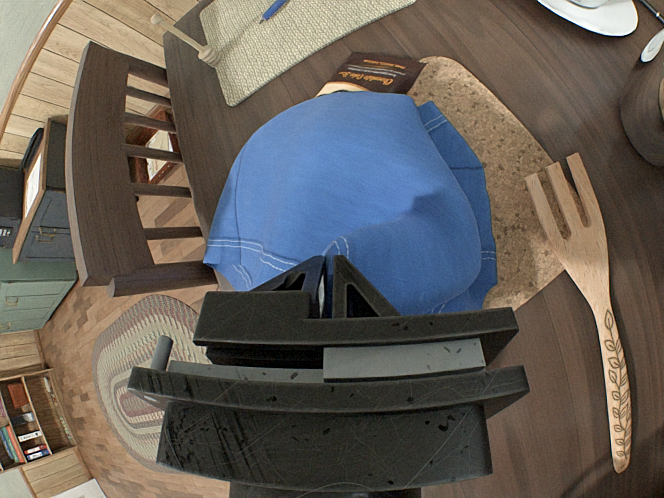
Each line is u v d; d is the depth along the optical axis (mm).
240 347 75
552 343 185
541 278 187
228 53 296
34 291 1382
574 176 168
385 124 162
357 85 215
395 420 60
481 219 201
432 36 219
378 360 69
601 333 161
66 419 1982
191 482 1333
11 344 1903
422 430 58
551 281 188
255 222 229
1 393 1517
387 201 170
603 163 169
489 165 202
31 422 1704
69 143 213
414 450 55
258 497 53
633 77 116
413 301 135
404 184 156
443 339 70
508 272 197
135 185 277
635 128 136
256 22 284
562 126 182
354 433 59
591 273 166
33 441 1602
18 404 1560
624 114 146
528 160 191
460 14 209
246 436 59
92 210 212
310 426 61
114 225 230
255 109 280
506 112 196
